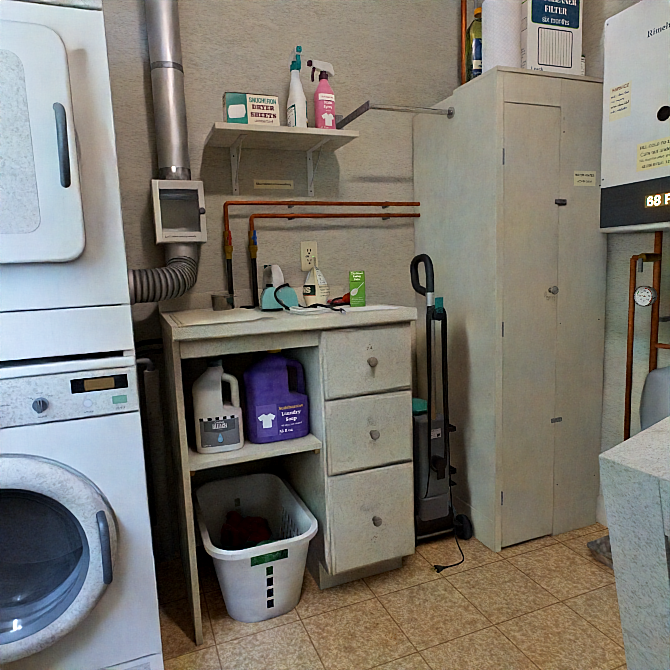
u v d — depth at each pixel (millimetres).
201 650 1400
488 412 1776
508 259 1691
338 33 1929
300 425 1539
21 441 1081
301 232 1961
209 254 1846
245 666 1337
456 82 2133
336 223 2009
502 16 1613
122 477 1163
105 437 1141
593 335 1866
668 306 1667
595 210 1804
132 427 1159
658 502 671
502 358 1729
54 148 1001
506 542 1823
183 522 1506
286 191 1923
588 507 1954
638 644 782
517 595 1575
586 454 1919
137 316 1780
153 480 1810
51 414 1093
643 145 1417
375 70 1998
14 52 961
